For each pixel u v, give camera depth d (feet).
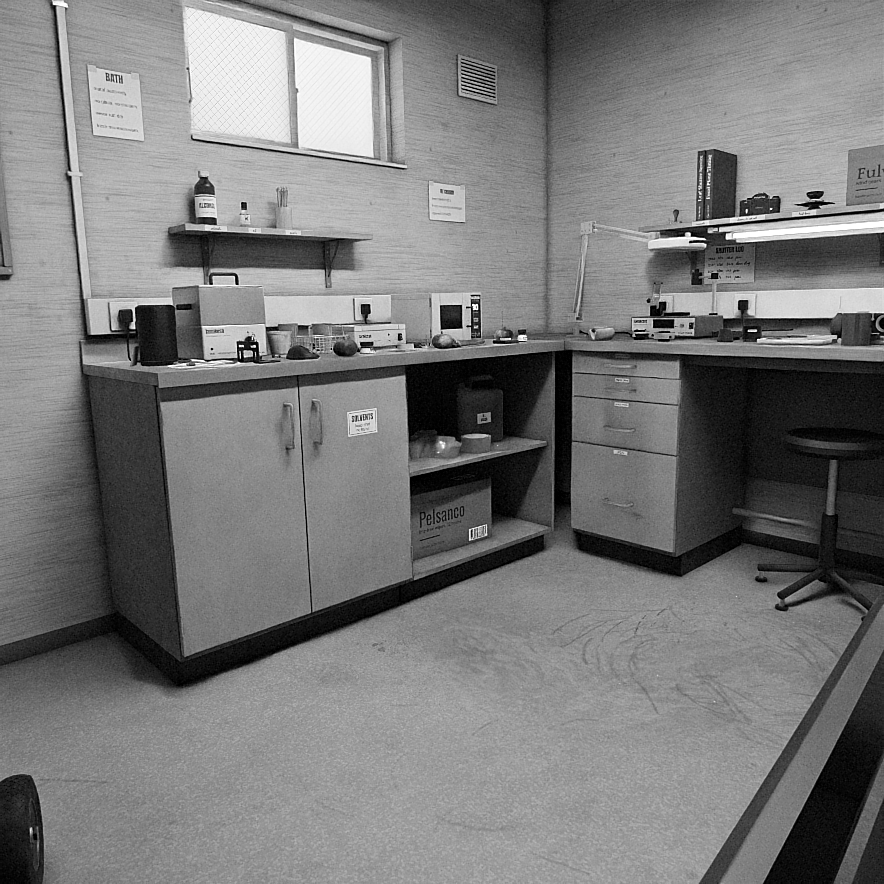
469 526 9.015
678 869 4.197
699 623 7.455
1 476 6.690
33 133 6.536
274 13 8.292
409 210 9.637
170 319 6.454
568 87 10.929
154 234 7.398
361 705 6.068
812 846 1.266
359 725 5.774
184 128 7.476
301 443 6.776
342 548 7.231
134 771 5.228
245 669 6.721
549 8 10.970
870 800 1.431
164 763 5.319
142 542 6.532
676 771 5.096
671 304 10.003
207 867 4.297
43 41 6.495
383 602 7.992
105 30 6.841
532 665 6.679
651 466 8.565
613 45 10.279
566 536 10.376
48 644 7.138
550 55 11.081
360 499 7.316
